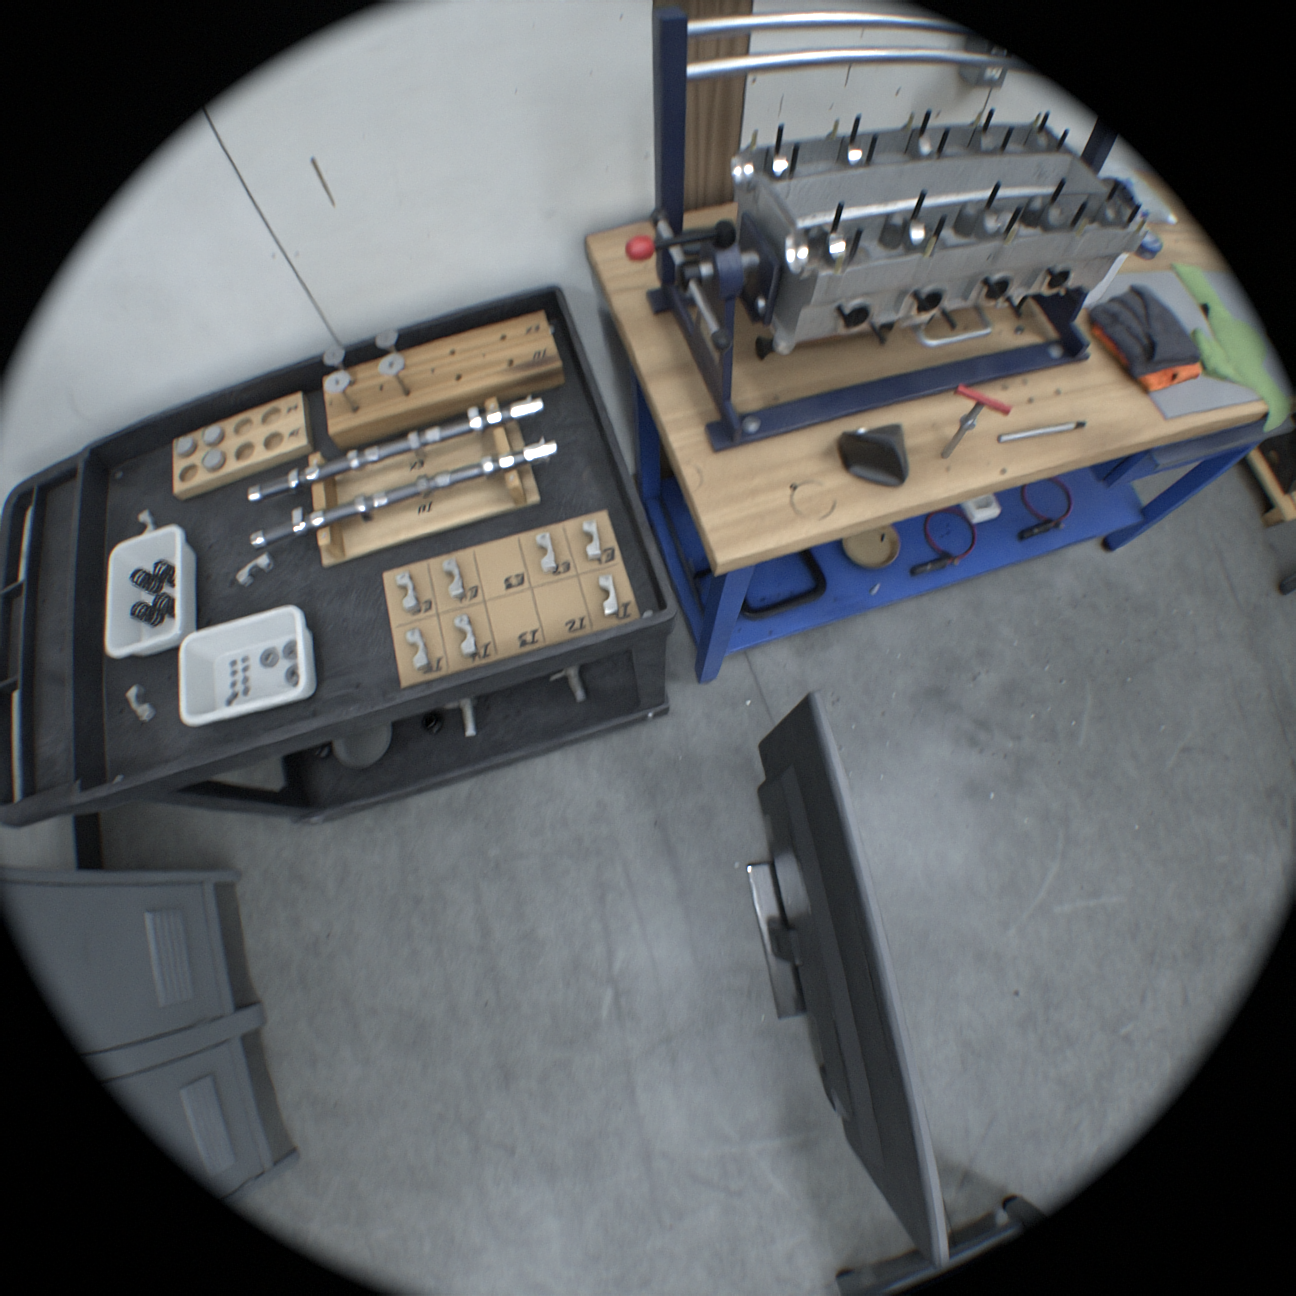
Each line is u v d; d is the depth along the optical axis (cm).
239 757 80.5
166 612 87.5
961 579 151.2
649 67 74.8
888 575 151.8
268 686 86.8
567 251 100.1
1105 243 61.5
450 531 94.0
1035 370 85.4
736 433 79.4
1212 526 176.2
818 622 148.4
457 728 145.0
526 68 70.6
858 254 57.8
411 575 91.4
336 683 86.9
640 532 86.8
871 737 159.2
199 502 97.6
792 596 150.7
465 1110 134.1
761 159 64.9
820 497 79.9
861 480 80.6
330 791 141.1
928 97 87.4
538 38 67.1
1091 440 82.0
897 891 147.2
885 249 62.1
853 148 64.3
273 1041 139.0
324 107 66.4
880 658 165.8
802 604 148.4
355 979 143.8
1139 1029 133.1
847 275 58.1
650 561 85.6
